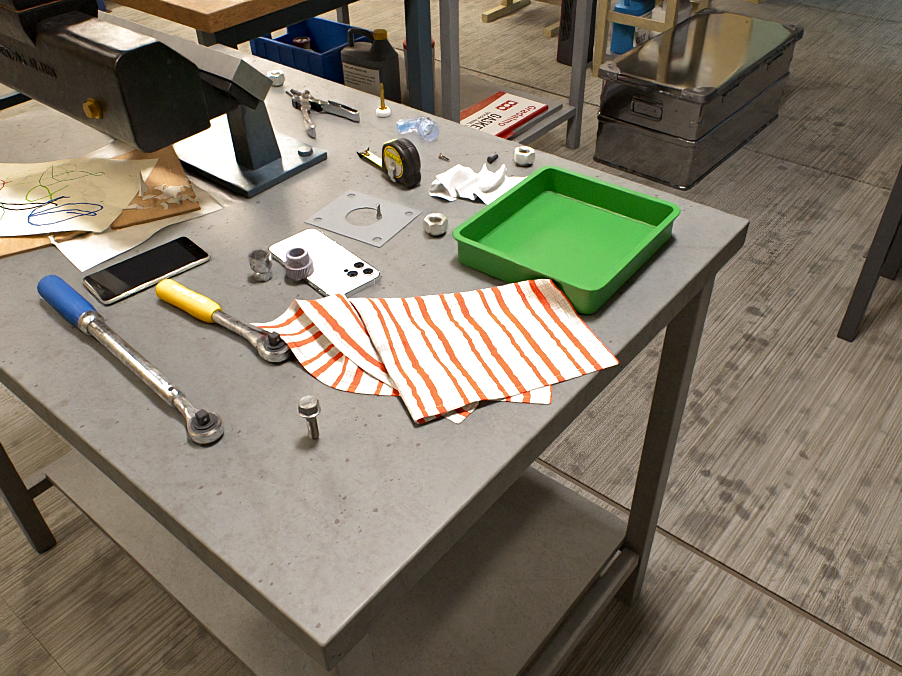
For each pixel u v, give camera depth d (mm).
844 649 1452
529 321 859
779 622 1497
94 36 896
